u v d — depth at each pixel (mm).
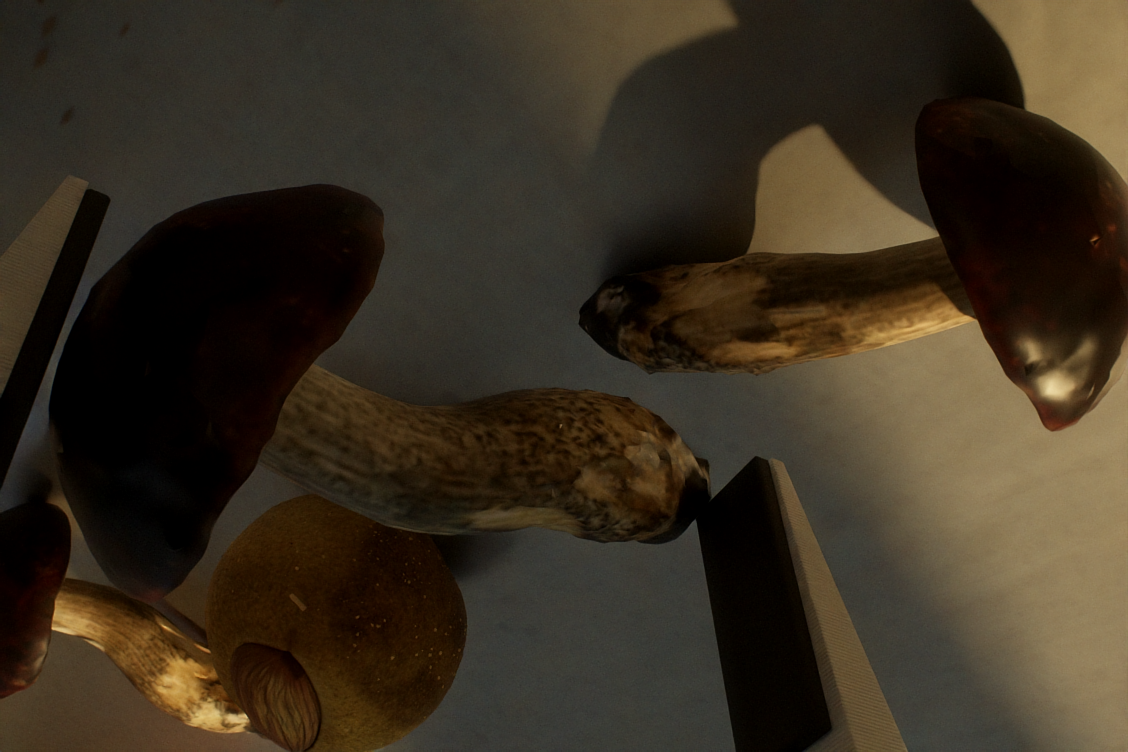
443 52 138
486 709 226
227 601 173
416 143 148
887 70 126
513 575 198
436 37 137
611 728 219
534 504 107
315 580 172
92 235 94
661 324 137
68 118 159
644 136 139
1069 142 107
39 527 208
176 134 157
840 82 128
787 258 127
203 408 79
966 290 102
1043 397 106
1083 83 121
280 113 150
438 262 159
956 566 170
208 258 84
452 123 144
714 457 168
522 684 218
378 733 178
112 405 81
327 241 85
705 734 212
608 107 137
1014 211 101
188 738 266
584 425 111
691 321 135
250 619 171
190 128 155
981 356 146
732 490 127
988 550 166
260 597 171
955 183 103
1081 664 176
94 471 83
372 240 87
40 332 85
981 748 194
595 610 198
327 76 145
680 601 191
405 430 99
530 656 211
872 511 167
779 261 127
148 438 80
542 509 108
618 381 164
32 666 202
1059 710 183
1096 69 120
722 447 167
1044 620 172
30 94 159
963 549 167
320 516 180
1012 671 181
